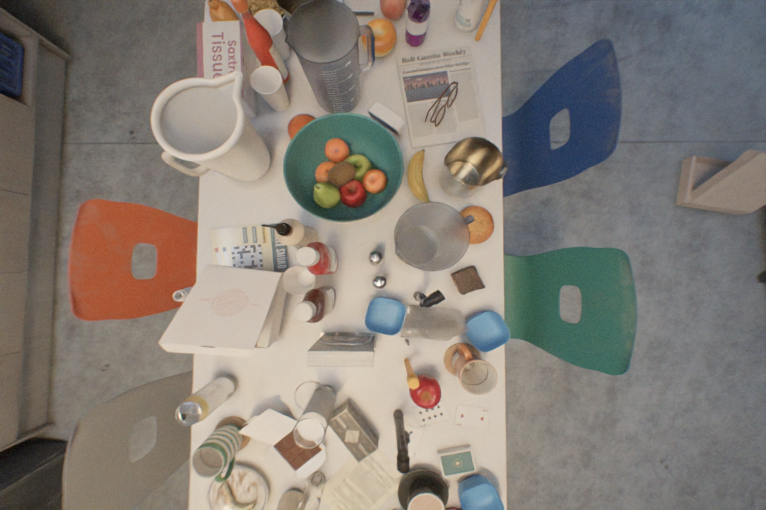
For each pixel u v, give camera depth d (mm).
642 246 1370
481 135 653
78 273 615
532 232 1381
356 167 603
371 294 648
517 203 1388
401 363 640
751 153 1115
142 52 1450
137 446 1366
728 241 1364
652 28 1414
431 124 656
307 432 512
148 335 1388
